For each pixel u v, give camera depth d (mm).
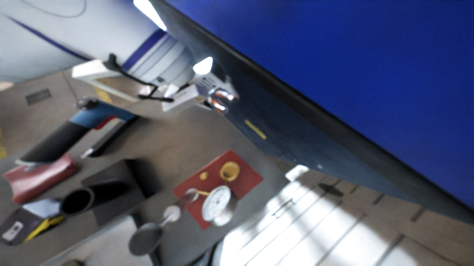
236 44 149
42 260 253
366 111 91
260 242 563
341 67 81
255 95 223
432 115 65
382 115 84
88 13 99
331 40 74
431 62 53
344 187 575
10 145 1182
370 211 415
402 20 50
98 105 266
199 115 395
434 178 91
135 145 353
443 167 81
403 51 56
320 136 164
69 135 253
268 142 478
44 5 89
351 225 411
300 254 419
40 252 258
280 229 566
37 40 151
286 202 665
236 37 139
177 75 180
